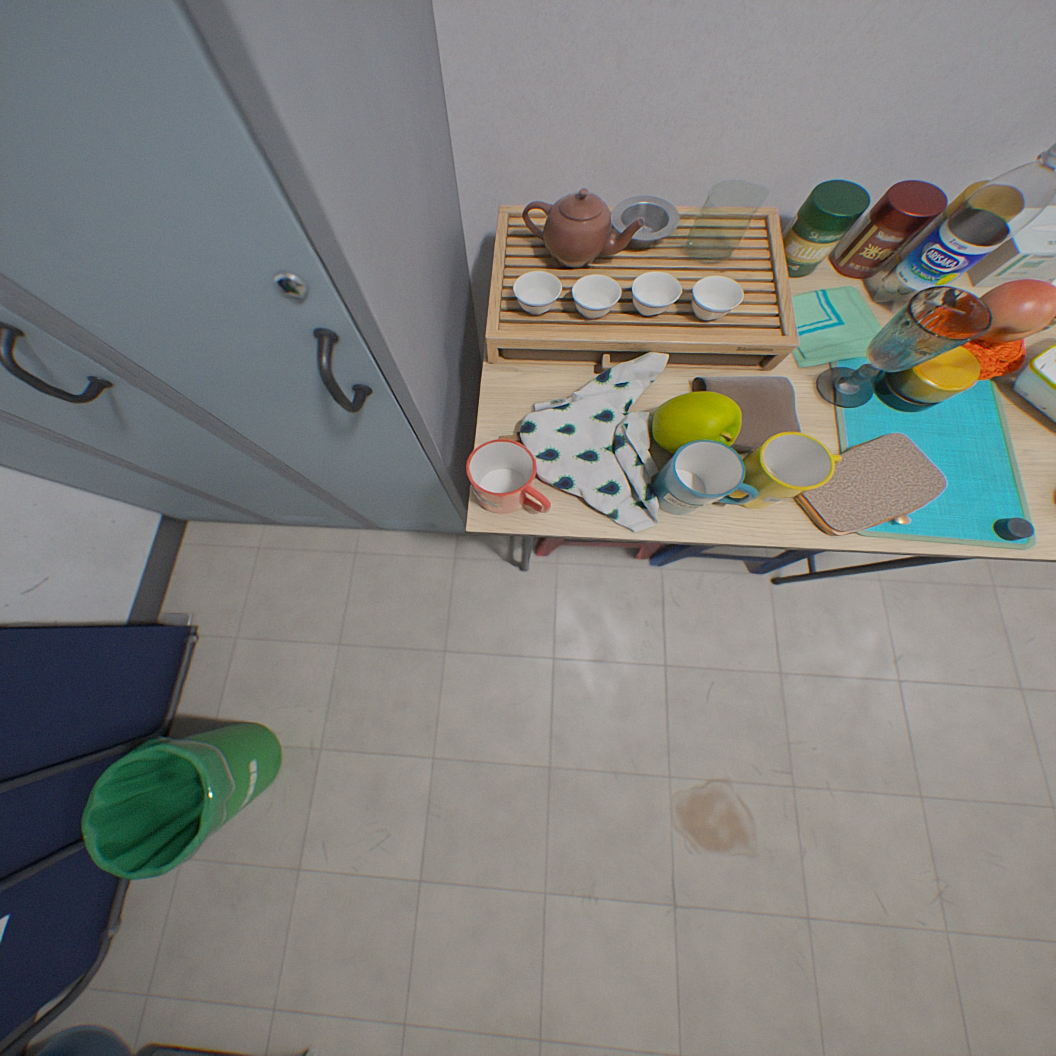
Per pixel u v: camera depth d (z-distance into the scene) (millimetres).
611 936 985
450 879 1030
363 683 1172
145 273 313
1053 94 496
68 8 173
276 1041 952
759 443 563
